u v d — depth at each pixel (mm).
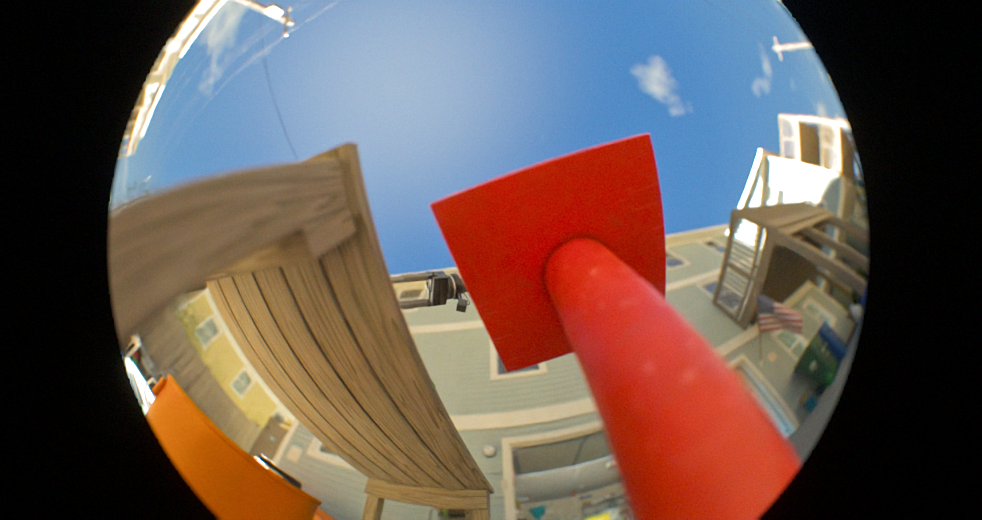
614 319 166
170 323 1631
